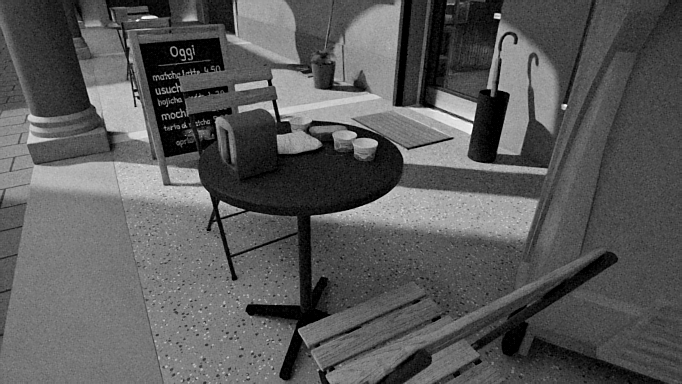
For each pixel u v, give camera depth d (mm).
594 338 1196
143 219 2172
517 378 1340
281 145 1177
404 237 2047
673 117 884
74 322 1534
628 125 933
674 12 806
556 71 2574
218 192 991
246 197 959
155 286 1717
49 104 2701
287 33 5882
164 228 2099
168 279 1756
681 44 822
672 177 935
